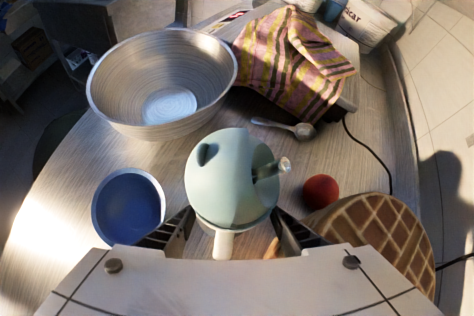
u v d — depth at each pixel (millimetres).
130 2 473
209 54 294
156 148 258
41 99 915
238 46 276
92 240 174
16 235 114
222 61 285
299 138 324
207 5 867
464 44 269
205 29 360
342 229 132
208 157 105
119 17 501
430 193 295
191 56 303
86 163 209
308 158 331
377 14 476
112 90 229
